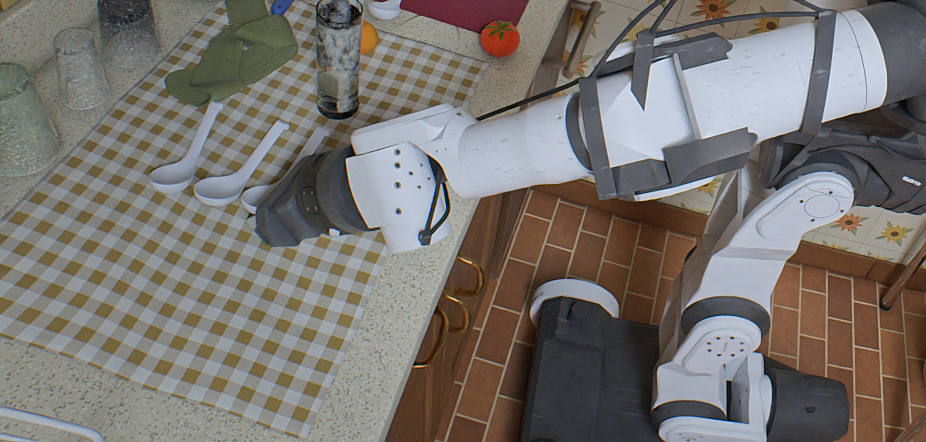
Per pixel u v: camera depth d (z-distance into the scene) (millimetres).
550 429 1440
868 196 1126
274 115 945
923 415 1739
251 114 930
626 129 651
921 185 1111
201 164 840
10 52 776
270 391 674
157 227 752
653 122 662
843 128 1017
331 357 732
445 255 892
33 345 605
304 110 972
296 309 757
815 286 2216
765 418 1493
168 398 623
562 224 2091
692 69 654
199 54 965
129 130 827
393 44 1129
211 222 789
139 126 838
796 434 1498
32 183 721
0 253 653
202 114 895
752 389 1507
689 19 1843
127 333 650
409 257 870
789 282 2197
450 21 1211
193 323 691
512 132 666
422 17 1199
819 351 2039
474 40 1202
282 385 685
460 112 715
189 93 906
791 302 2143
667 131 666
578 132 650
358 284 813
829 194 1074
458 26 1211
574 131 651
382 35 1134
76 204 726
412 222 693
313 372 710
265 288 759
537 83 1554
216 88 904
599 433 1484
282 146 914
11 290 632
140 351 643
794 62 674
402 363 763
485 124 687
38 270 657
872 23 709
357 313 785
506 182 674
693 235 2214
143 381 623
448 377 1409
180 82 912
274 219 750
